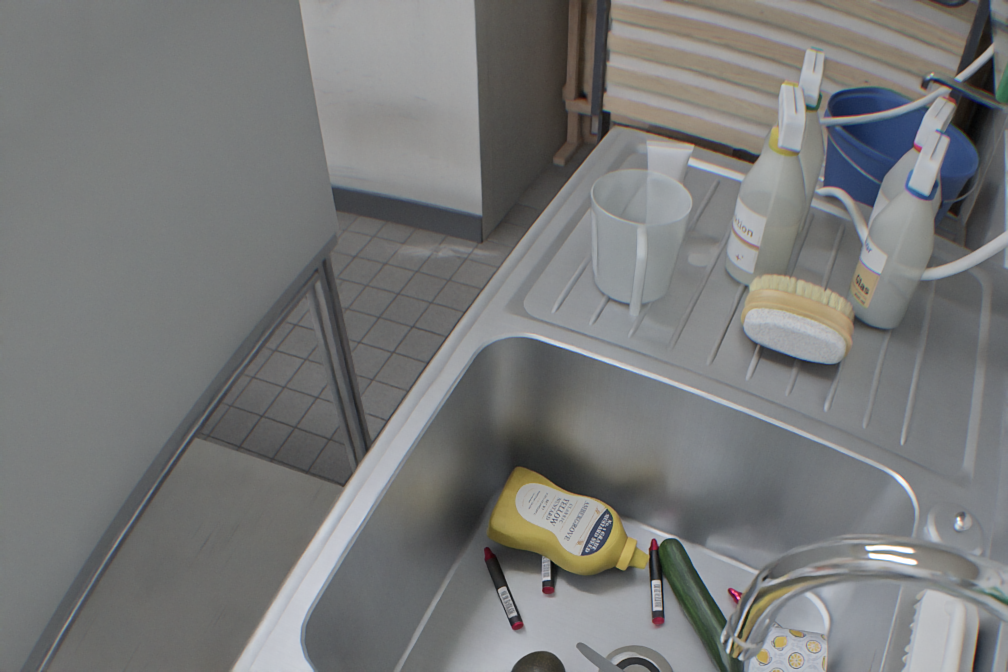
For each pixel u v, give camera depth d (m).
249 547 1.550
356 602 0.830
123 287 0.722
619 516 1.083
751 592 0.450
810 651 0.917
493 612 1.027
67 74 0.510
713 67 1.592
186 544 1.554
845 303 0.858
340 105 1.944
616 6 1.536
